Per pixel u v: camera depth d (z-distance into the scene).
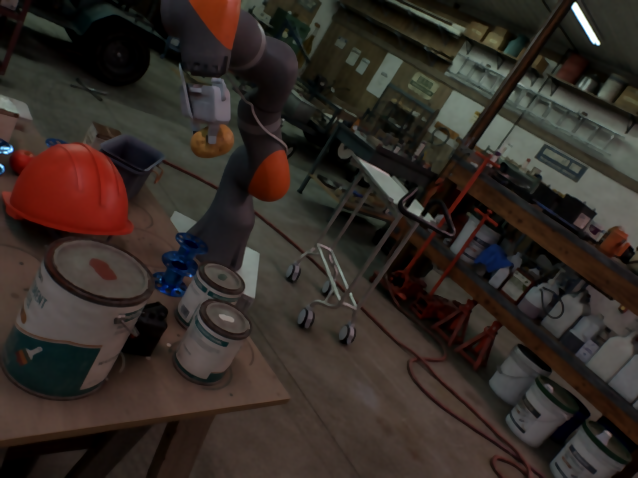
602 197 8.205
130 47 4.941
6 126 1.242
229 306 0.992
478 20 10.176
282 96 1.475
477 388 3.585
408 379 3.119
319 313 3.219
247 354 1.109
